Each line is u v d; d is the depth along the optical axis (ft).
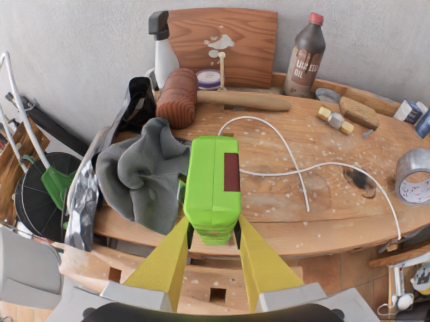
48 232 1.380
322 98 1.481
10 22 0.698
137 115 0.943
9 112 2.098
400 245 2.519
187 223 0.432
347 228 0.664
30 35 1.008
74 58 1.454
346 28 1.024
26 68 1.390
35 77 1.561
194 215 0.342
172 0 1.065
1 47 0.911
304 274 2.689
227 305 0.528
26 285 0.639
